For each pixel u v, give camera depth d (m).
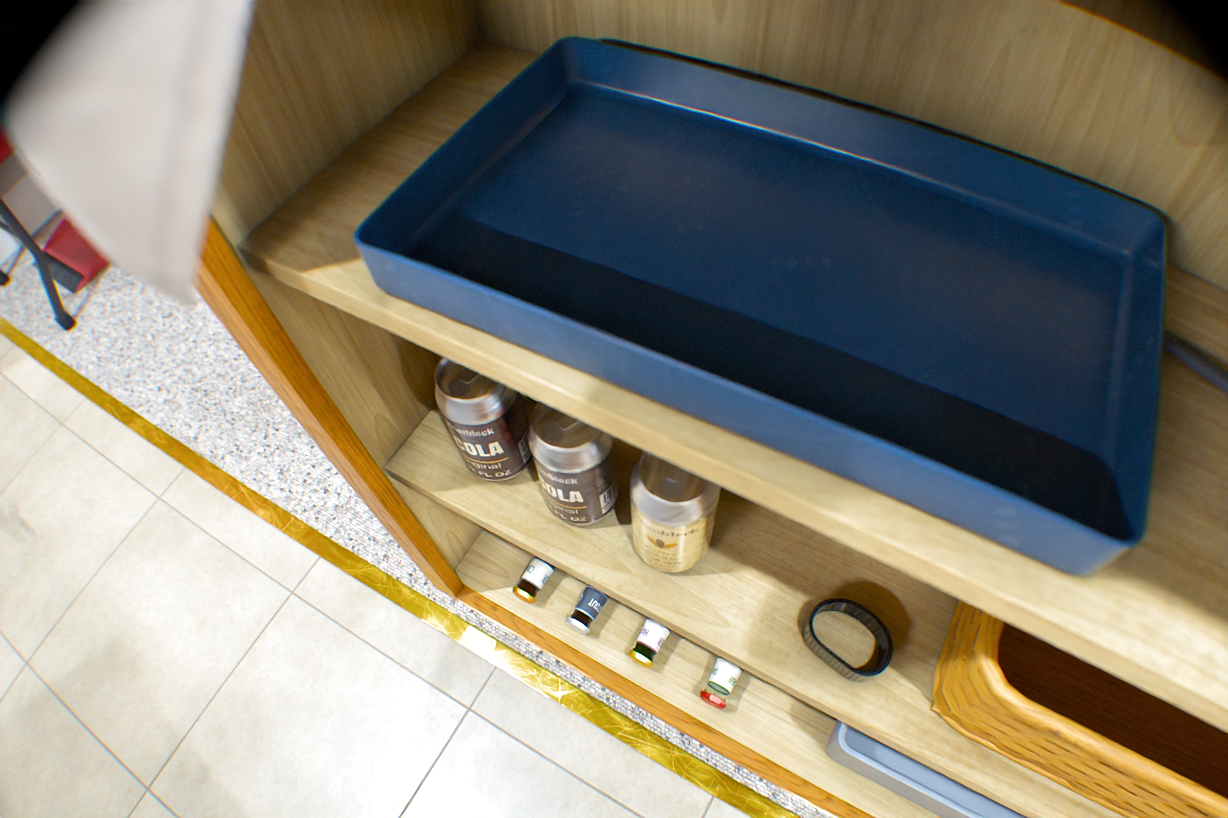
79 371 1.157
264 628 0.908
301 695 0.863
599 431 0.463
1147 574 0.256
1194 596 0.250
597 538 0.559
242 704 0.858
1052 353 0.307
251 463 1.039
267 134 0.354
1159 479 0.276
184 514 0.999
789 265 0.338
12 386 1.152
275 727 0.843
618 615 0.789
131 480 1.034
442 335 0.328
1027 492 0.273
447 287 0.305
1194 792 0.328
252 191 0.363
